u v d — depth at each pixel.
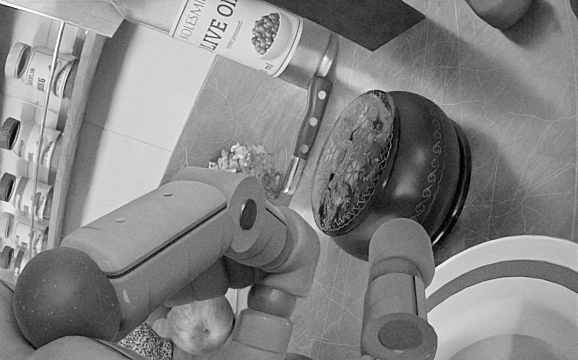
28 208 0.640
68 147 0.548
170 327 0.445
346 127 0.250
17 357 0.066
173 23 0.402
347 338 0.275
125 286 0.081
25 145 0.559
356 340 0.266
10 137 0.555
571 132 0.161
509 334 0.156
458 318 0.178
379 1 0.303
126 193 0.722
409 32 0.322
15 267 0.757
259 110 0.596
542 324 0.139
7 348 0.067
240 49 0.425
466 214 0.214
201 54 0.559
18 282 0.073
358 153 0.227
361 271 0.288
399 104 0.222
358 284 0.286
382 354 0.107
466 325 0.175
